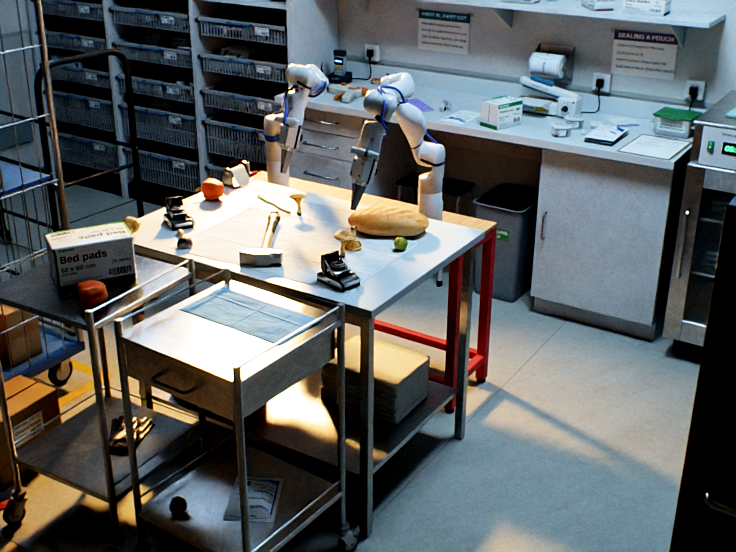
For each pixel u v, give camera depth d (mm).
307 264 3095
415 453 3605
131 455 2803
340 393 2840
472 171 5240
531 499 3355
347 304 2834
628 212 4218
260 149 5434
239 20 5682
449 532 3193
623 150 4110
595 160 4218
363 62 5378
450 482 3442
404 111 3420
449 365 3772
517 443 3667
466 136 5141
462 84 5060
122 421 3313
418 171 5427
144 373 2646
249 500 2900
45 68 3552
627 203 4206
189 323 2715
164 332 2664
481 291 3911
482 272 3878
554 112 4610
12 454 3130
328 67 5381
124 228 2985
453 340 3720
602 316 4525
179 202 3441
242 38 5234
